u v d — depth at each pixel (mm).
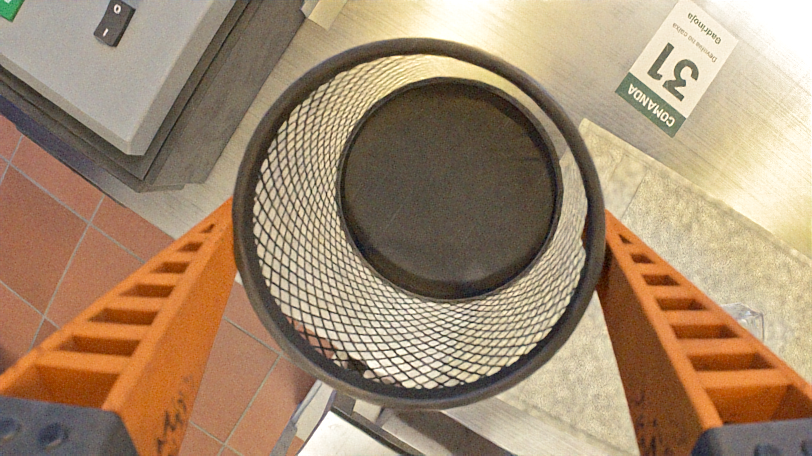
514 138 213
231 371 1467
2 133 1432
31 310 1471
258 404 1472
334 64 124
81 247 1451
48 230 1450
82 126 395
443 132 217
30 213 1448
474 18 484
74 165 503
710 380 86
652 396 97
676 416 87
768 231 487
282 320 139
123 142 365
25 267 1461
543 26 483
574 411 505
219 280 124
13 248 1458
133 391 83
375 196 224
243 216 133
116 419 78
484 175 217
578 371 502
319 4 484
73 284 1460
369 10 485
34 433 74
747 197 490
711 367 94
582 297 123
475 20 484
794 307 492
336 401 647
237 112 474
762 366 91
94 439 74
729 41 477
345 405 651
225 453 1487
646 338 102
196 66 390
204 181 498
